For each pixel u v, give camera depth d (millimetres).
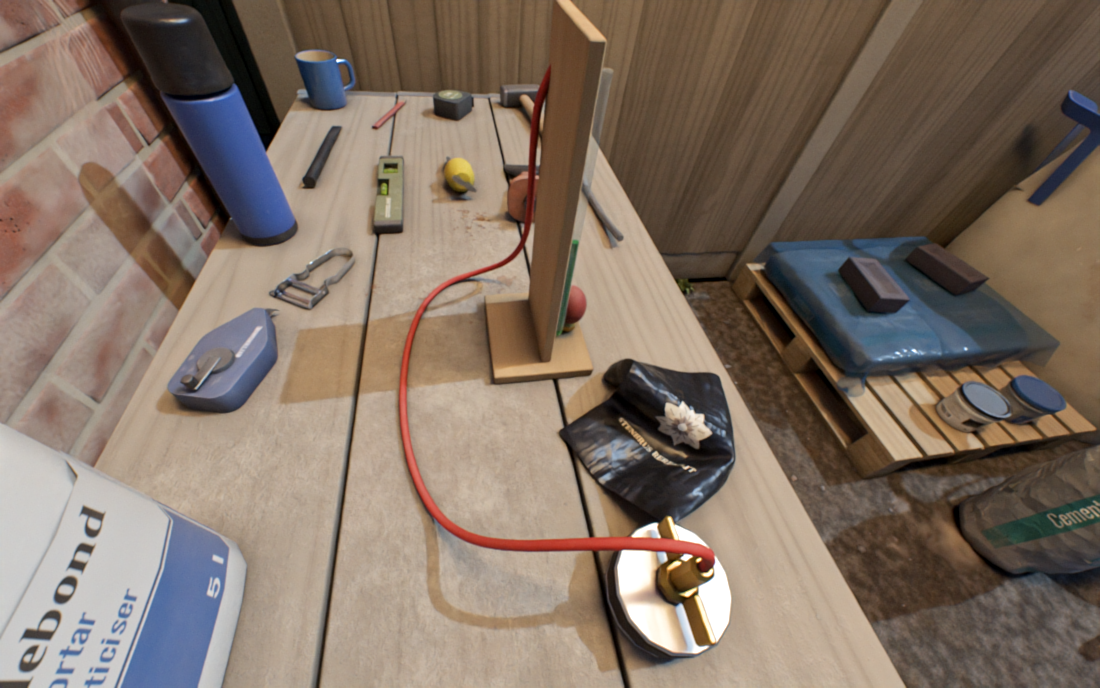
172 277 635
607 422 438
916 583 1083
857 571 1089
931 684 942
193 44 414
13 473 167
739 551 372
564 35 280
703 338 544
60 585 179
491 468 402
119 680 203
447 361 482
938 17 1154
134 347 553
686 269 1791
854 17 1122
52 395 438
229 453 389
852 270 1418
